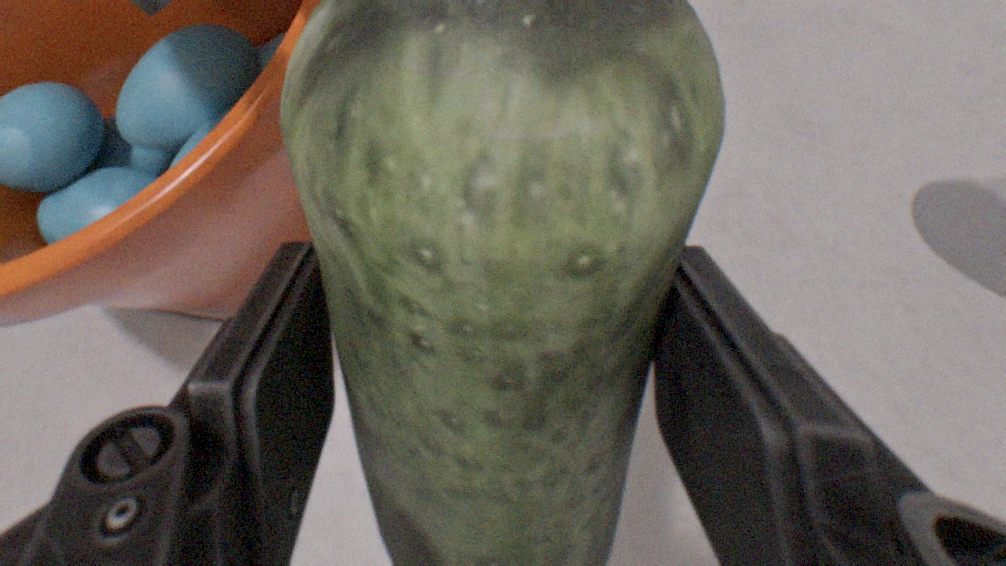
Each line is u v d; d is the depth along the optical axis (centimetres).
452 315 6.5
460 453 8.3
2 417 42.0
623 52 6.0
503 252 5.8
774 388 6.5
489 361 6.9
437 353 7.2
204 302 31.7
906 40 43.9
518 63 5.9
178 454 6.4
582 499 9.2
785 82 43.8
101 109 44.4
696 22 7.0
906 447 33.6
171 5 44.6
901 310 36.2
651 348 8.9
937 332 35.6
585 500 9.3
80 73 42.3
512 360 6.8
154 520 5.7
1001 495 33.0
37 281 17.4
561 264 5.8
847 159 40.5
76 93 35.1
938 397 34.4
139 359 42.2
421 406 8.1
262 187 23.8
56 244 17.6
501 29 6.1
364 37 6.6
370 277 7.0
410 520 10.3
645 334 8.1
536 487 8.5
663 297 8.2
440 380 7.5
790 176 40.6
